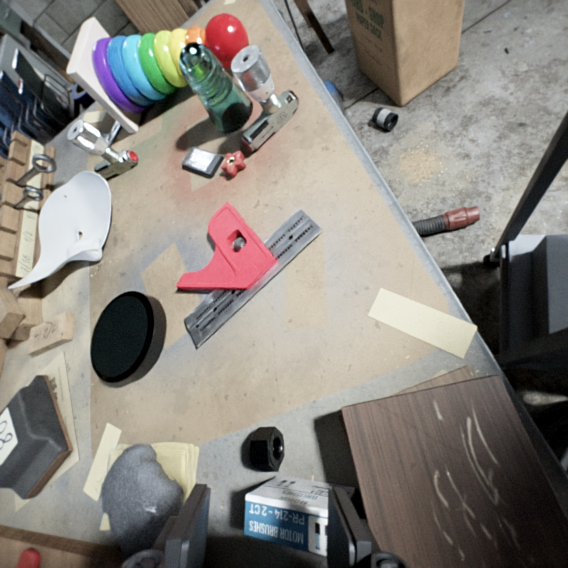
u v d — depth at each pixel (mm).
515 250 800
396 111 1351
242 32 361
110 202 403
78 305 395
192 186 365
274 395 242
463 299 1014
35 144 560
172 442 259
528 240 794
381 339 219
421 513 151
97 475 295
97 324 337
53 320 387
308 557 199
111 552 254
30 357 406
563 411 657
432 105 1282
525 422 172
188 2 512
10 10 2042
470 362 192
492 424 149
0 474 302
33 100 824
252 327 269
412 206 1187
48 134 879
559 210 971
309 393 230
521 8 1238
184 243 341
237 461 239
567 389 838
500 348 771
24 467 308
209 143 376
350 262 247
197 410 268
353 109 1461
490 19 1284
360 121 1421
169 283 332
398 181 1245
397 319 218
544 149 1043
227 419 253
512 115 1125
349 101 1487
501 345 766
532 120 1089
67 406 344
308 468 215
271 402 241
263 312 269
